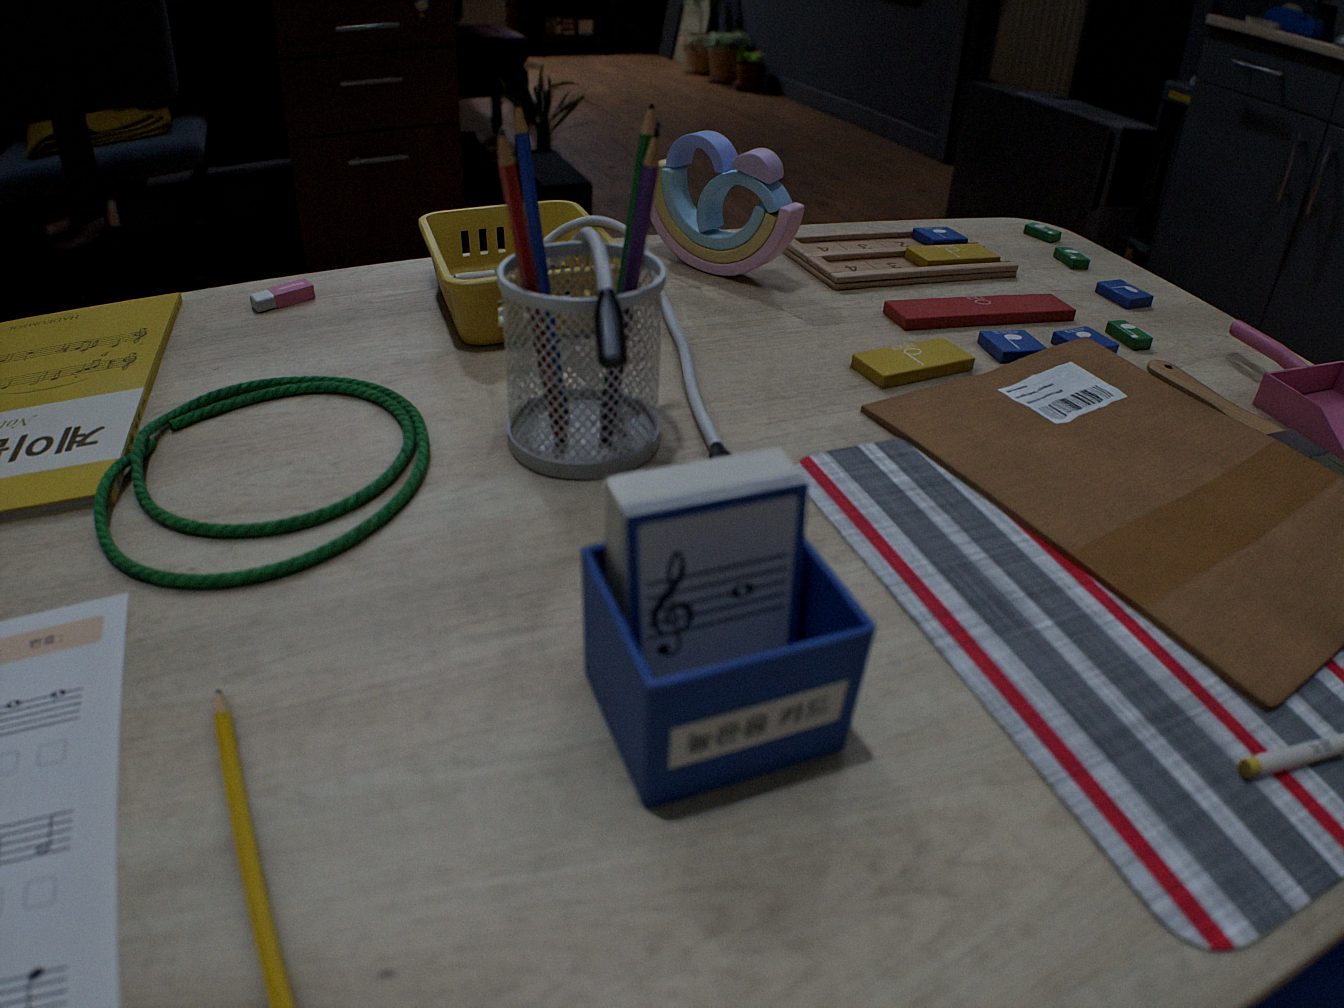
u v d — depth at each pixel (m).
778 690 0.276
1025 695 0.337
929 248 0.731
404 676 0.332
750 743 0.287
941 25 3.276
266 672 0.328
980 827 0.287
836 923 0.257
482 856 0.271
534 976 0.239
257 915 0.239
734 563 0.294
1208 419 0.518
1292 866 0.269
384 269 0.675
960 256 0.720
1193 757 0.311
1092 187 2.108
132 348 0.536
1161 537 0.419
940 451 0.476
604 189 2.832
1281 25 1.731
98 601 0.351
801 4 4.191
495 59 2.871
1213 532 0.425
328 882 0.258
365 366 0.538
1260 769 0.297
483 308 0.545
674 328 0.582
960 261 0.717
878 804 0.295
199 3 1.960
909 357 0.562
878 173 3.233
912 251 0.722
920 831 0.286
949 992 0.239
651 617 0.291
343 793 0.286
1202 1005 0.231
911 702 0.334
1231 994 0.233
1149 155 2.057
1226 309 1.993
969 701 0.335
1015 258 0.779
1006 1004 0.235
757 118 3.973
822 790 0.299
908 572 0.396
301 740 0.303
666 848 0.278
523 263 0.388
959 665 0.349
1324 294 1.728
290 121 1.790
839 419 0.510
